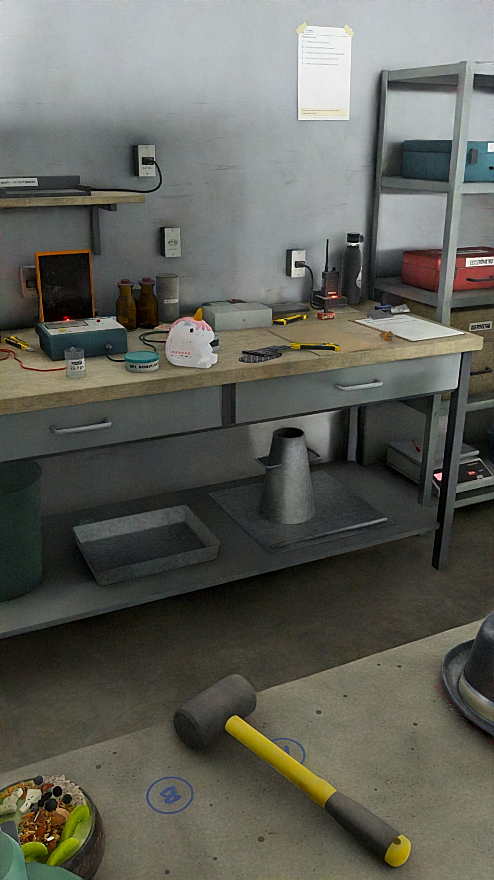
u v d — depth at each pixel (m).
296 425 3.066
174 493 2.859
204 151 2.526
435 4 2.707
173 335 2.039
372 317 2.591
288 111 2.605
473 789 0.891
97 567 2.363
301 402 2.201
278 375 2.110
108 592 2.236
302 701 1.031
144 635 2.339
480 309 2.762
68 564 2.380
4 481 2.321
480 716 0.997
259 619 2.422
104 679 2.147
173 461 2.875
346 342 2.299
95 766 0.920
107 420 1.938
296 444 2.581
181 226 2.579
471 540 2.906
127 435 1.996
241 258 2.715
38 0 2.163
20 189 2.229
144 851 0.810
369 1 2.596
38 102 2.256
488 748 0.952
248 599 2.526
